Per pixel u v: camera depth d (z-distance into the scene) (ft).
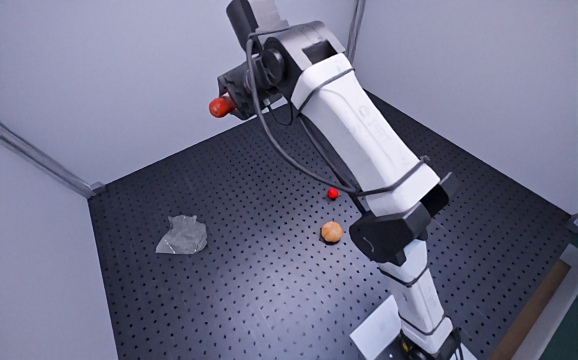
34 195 1.686
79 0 1.474
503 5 1.822
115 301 1.779
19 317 1.129
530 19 1.742
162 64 2.001
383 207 0.776
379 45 2.873
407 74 2.759
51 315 1.290
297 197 2.308
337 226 1.978
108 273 1.906
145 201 2.321
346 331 1.629
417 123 2.932
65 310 1.392
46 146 1.909
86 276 1.721
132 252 2.008
